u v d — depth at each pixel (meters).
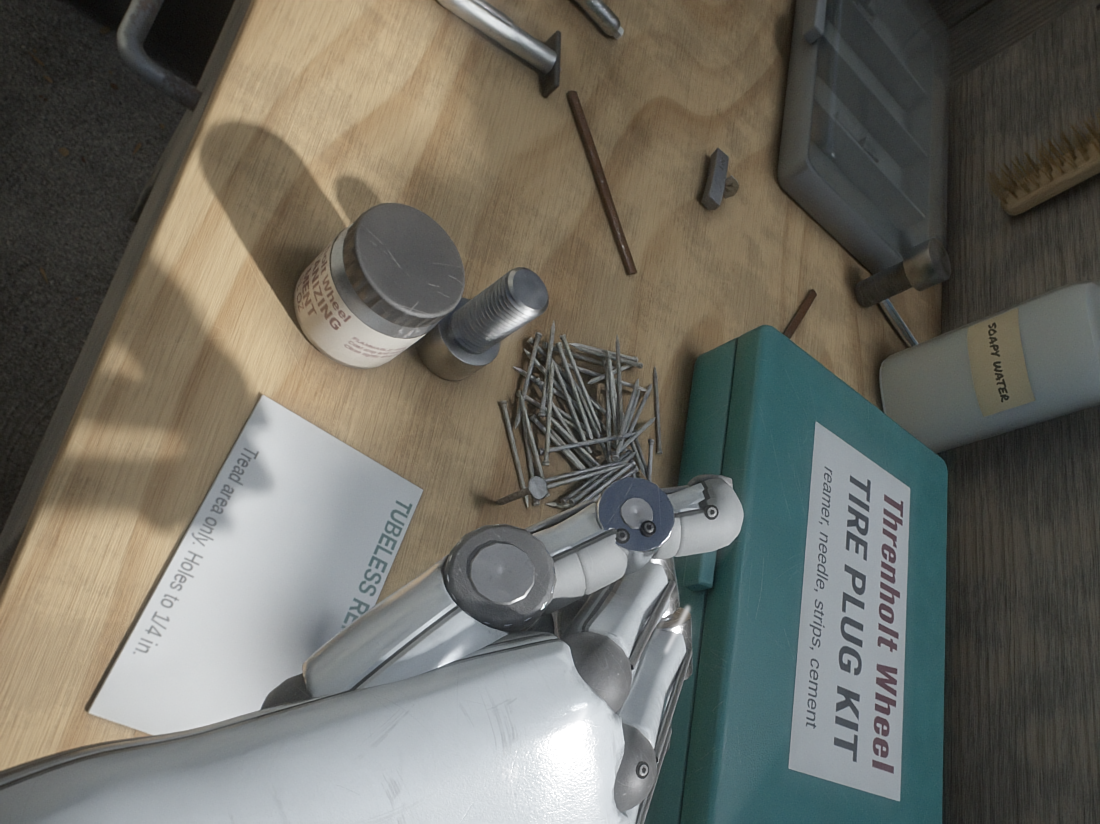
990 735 0.578
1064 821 0.525
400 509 0.354
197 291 0.315
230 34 0.399
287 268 0.340
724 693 0.392
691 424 0.479
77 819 0.135
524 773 0.166
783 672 0.421
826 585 0.458
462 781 0.160
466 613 0.175
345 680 0.163
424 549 0.360
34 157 1.009
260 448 0.319
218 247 0.323
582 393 0.429
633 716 0.197
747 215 0.564
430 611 0.172
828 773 0.431
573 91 0.465
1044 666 0.567
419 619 0.171
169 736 0.152
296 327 0.338
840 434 0.494
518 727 0.165
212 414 0.311
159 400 0.300
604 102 0.486
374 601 0.339
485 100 0.425
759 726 0.402
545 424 0.416
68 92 1.046
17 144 0.999
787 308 0.577
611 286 0.464
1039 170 0.685
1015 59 0.774
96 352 0.321
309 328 0.334
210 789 0.144
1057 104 0.721
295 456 0.327
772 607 0.424
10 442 0.945
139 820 0.138
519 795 0.167
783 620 0.428
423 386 0.373
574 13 0.481
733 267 0.542
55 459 0.287
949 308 0.731
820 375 0.490
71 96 1.047
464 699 0.163
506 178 0.426
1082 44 0.723
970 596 0.624
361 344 0.330
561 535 0.195
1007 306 0.687
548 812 0.172
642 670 0.220
